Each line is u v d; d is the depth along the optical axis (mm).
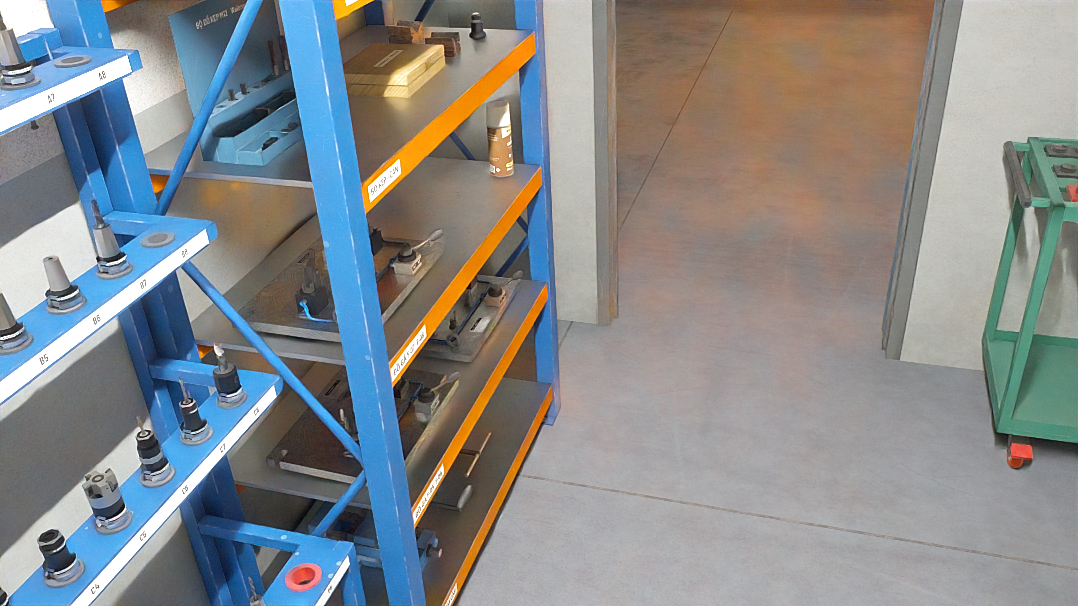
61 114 1592
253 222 2219
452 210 2436
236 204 2147
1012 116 2814
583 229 3434
